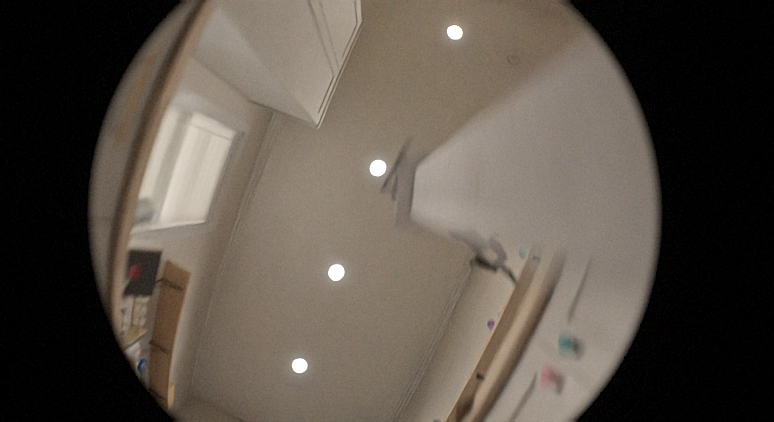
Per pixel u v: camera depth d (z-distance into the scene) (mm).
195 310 2162
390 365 2505
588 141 88
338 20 1393
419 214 432
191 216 1728
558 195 104
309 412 2543
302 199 2400
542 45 2304
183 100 1213
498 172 164
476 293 2121
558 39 2297
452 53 2314
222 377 2520
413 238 2424
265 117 2157
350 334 2484
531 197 125
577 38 2292
